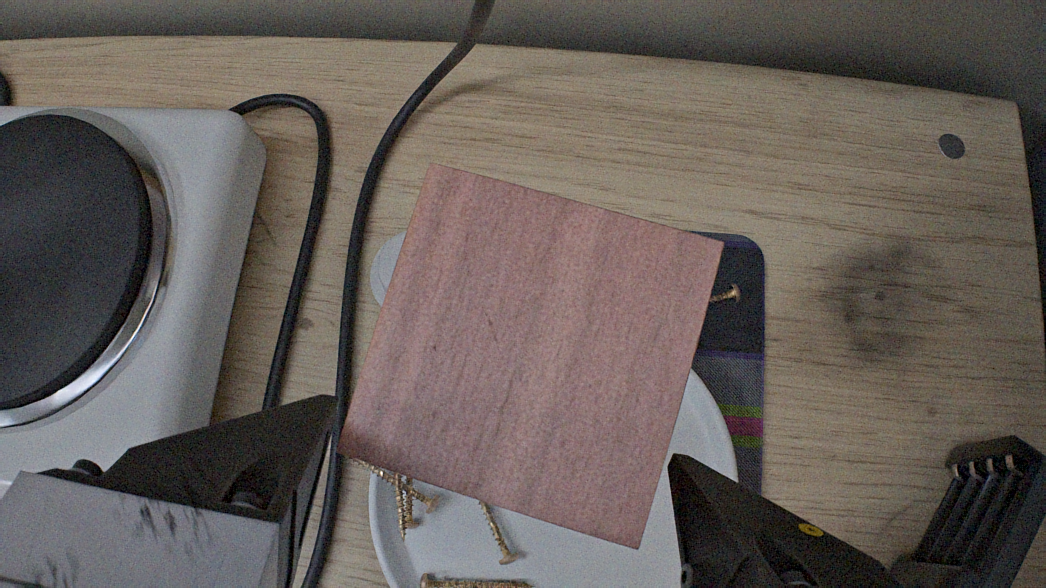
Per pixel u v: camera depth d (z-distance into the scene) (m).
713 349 0.372
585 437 0.161
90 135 0.341
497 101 0.421
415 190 0.408
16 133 0.345
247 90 0.433
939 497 0.346
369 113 0.423
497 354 0.165
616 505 0.158
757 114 0.410
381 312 0.169
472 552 0.345
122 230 0.326
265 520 0.113
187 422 0.334
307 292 0.395
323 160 0.408
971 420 0.356
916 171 0.395
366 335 0.386
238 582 0.100
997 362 0.363
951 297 0.374
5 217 0.333
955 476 0.339
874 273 0.380
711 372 0.369
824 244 0.386
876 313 0.374
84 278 0.320
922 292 0.376
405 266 0.170
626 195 0.400
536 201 0.170
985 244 0.381
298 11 0.442
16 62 0.454
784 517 0.156
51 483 0.105
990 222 0.385
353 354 0.384
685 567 0.155
